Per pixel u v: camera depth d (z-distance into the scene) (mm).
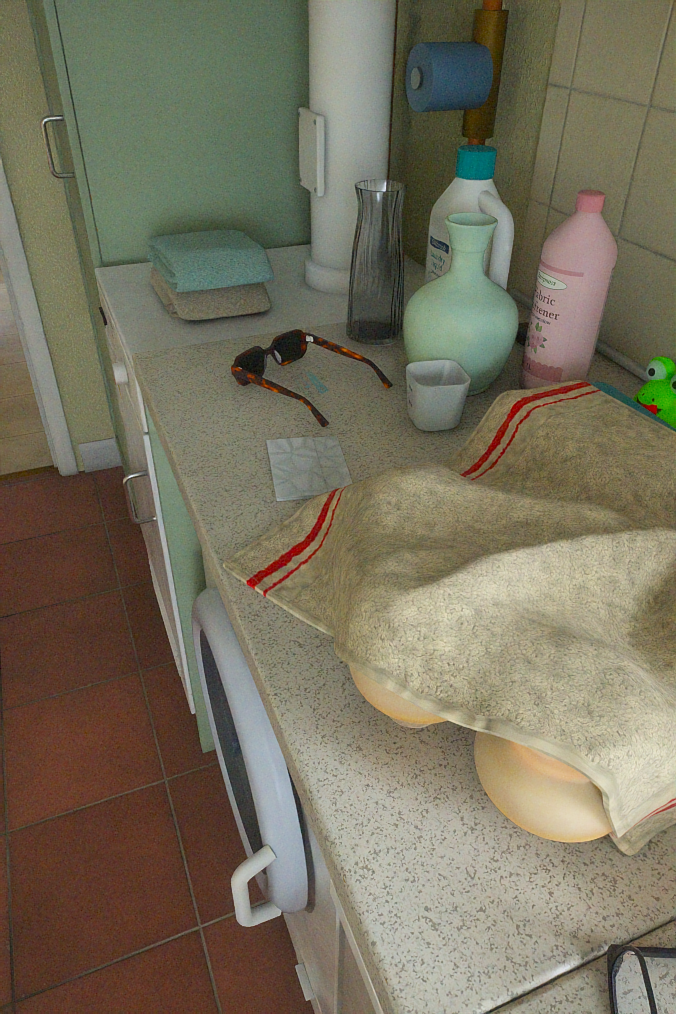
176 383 916
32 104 1742
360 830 447
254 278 1147
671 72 809
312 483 736
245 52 1322
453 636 425
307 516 682
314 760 486
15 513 2156
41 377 2108
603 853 438
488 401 889
